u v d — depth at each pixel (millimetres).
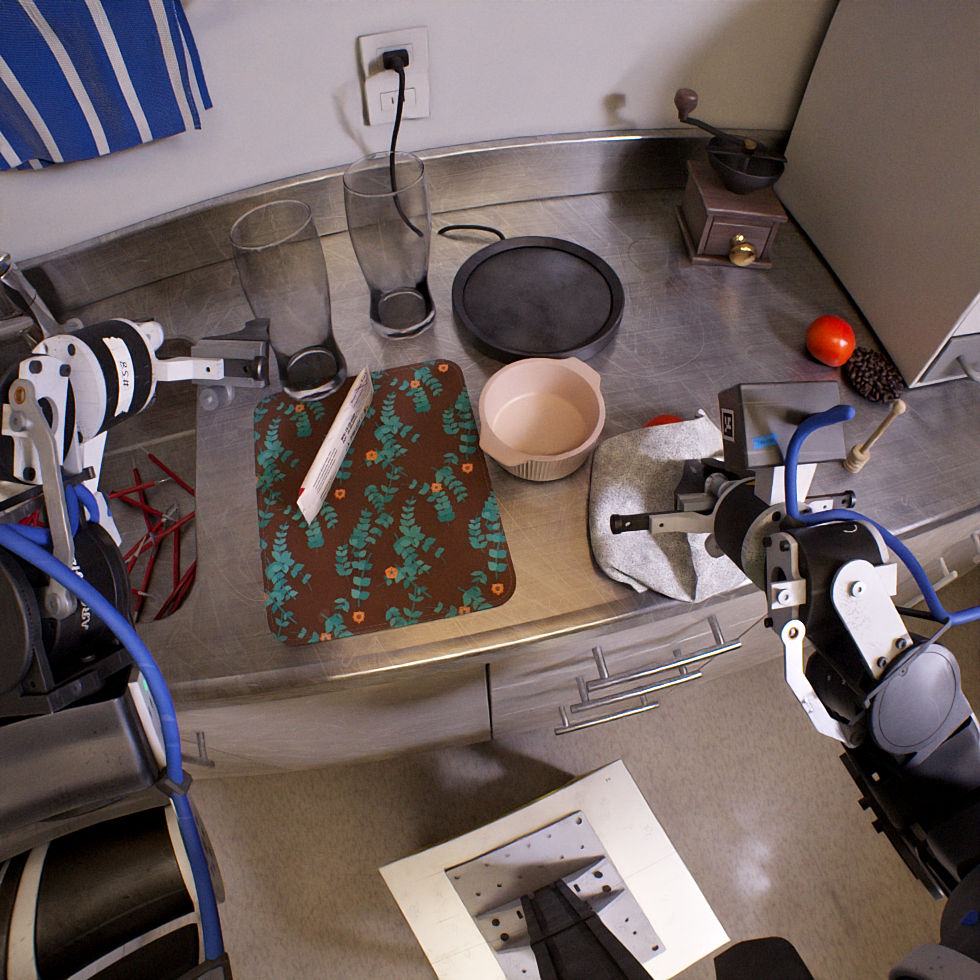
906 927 1035
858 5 548
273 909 1043
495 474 590
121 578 253
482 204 773
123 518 745
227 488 578
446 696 692
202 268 729
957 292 536
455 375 639
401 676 520
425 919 690
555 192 781
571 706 750
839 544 296
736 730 1263
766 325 690
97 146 500
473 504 571
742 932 1037
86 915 199
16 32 419
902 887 1069
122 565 253
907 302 615
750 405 335
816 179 712
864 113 586
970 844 224
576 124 711
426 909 697
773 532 350
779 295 715
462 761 1234
